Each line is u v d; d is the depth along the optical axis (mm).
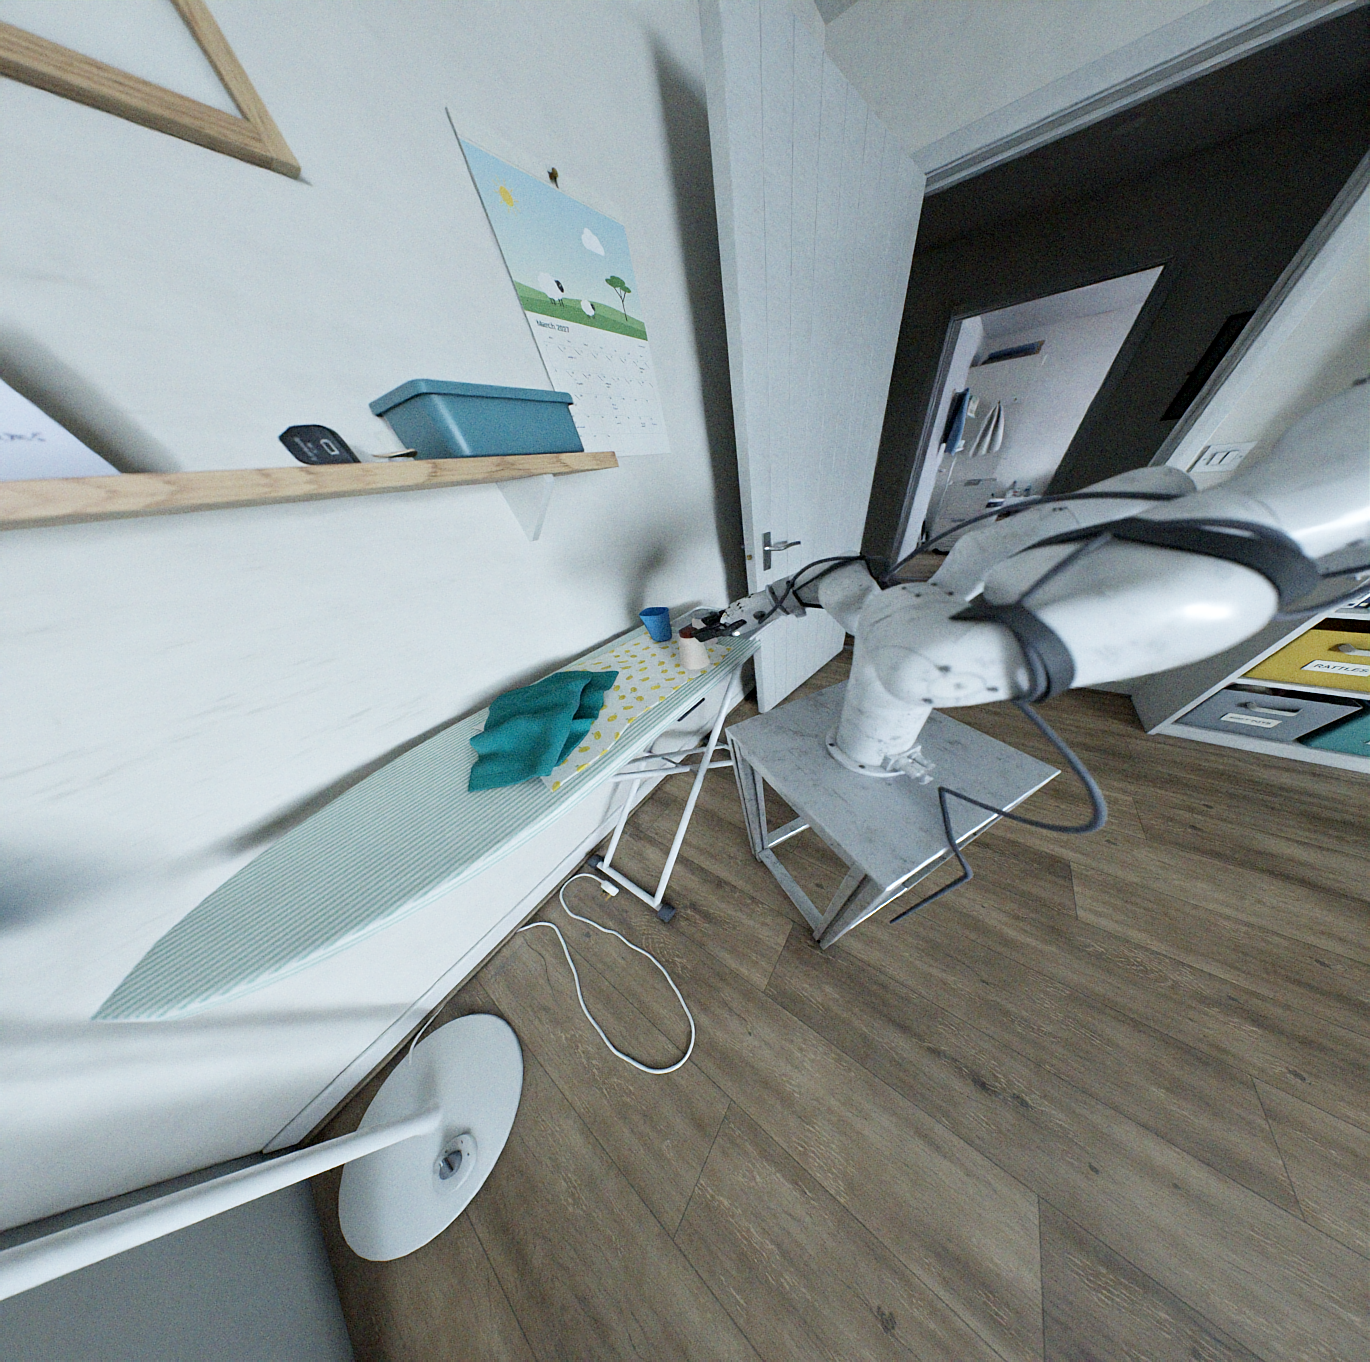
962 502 3427
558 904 1023
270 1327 484
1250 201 1405
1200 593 173
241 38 313
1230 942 791
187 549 376
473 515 580
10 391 235
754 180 595
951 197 1473
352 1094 726
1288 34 647
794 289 750
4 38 241
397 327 444
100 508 248
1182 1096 621
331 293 396
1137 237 1567
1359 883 860
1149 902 873
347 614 495
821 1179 588
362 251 403
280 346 381
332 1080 707
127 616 361
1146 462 2005
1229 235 1469
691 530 1047
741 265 642
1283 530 197
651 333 730
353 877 384
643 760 932
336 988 653
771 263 684
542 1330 507
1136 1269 499
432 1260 563
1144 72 702
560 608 772
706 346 860
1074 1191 555
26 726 337
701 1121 654
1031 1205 549
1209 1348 452
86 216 288
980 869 982
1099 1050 676
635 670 727
